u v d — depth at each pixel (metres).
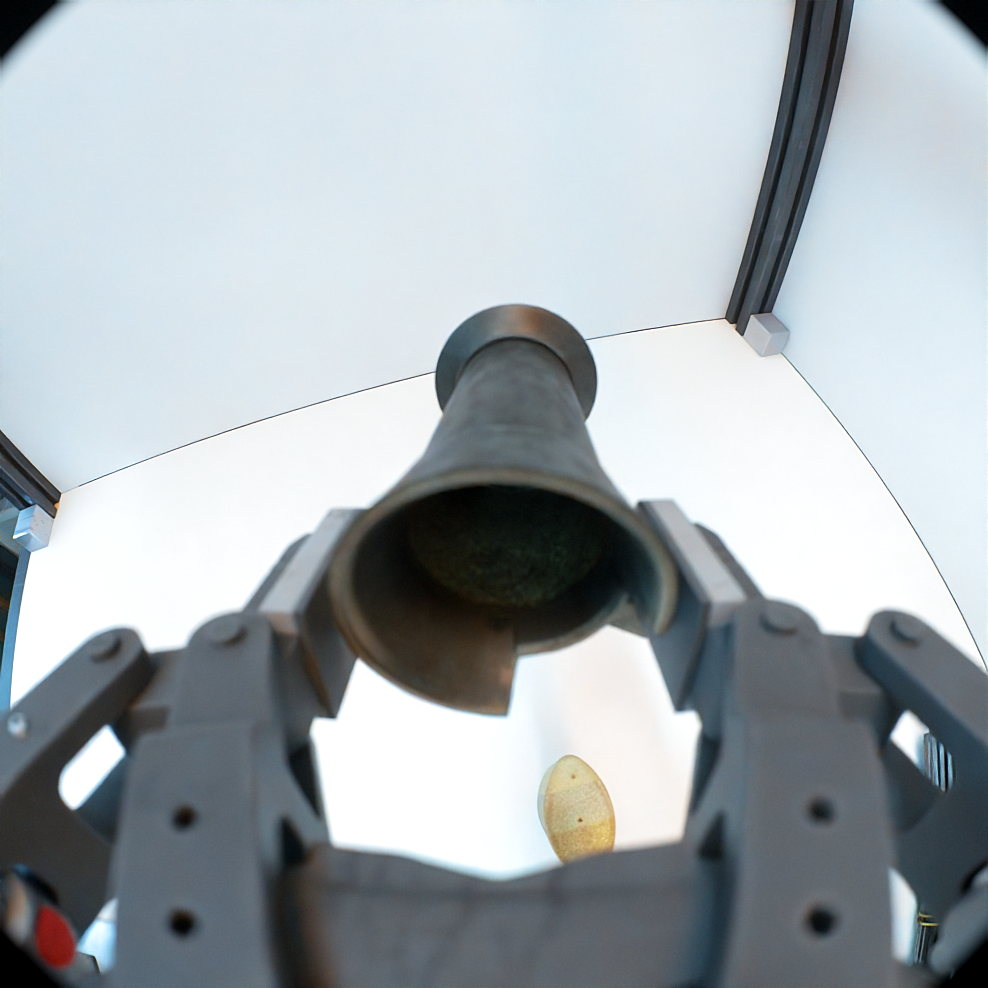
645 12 0.240
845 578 0.352
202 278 0.336
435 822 0.272
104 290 0.301
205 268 0.330
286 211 0.319
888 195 0.283
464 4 0.221
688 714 0.305
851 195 0.325
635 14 0.242
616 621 0.099
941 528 0.335
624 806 0.273
